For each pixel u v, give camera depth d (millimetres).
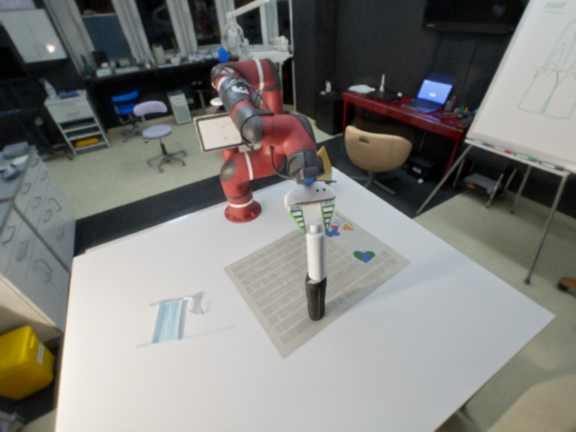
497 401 1517
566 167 1780
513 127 1975
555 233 2492
